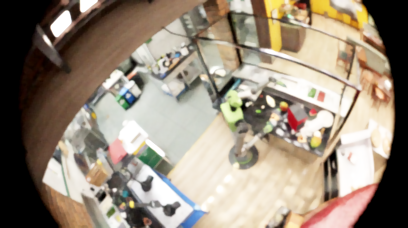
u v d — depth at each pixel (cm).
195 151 315.8
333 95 180.8
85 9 67.2
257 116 220.4
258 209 210.6
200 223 221.2
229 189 248.6
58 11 37.7
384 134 111.2
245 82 254.1
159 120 399.8
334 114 169.5
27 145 65.2
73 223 94.6
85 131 326.5
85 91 116.5
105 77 128.4
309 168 220.7
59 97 96.0
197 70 440.5
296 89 209.8
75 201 144.1
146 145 244.0
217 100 261.7
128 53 137.3
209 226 213.9
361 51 233.2
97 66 118.2
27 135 65.9
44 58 55.2
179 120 379.4
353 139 131.3
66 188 147.3
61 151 218.0
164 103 434.0
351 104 96.8
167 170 305.8
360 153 126.4
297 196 199.9
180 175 291.4
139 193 208.2
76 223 100.6
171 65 365.7
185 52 377.3
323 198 166.7
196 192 261.2
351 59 125.2
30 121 69.6
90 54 108.5
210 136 327.3
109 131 439.7
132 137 259.1
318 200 178.3
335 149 169.9
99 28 104.7
